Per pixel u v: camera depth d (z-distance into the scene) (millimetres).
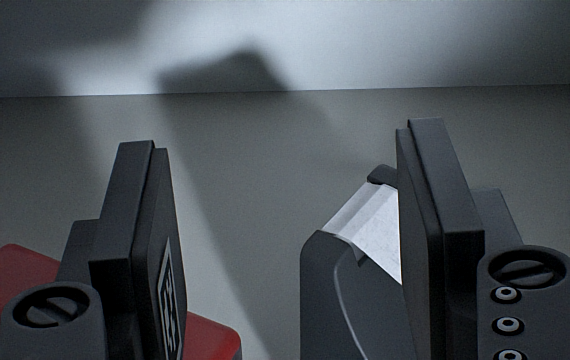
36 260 236
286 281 334
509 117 384
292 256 341
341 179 365
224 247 344
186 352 218
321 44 384
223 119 388
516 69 392
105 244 146
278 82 395
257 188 363
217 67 391
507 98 392
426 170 159
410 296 175
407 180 165
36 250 346
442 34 382
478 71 392
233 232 349
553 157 369
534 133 378
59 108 394
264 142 378
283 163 371
